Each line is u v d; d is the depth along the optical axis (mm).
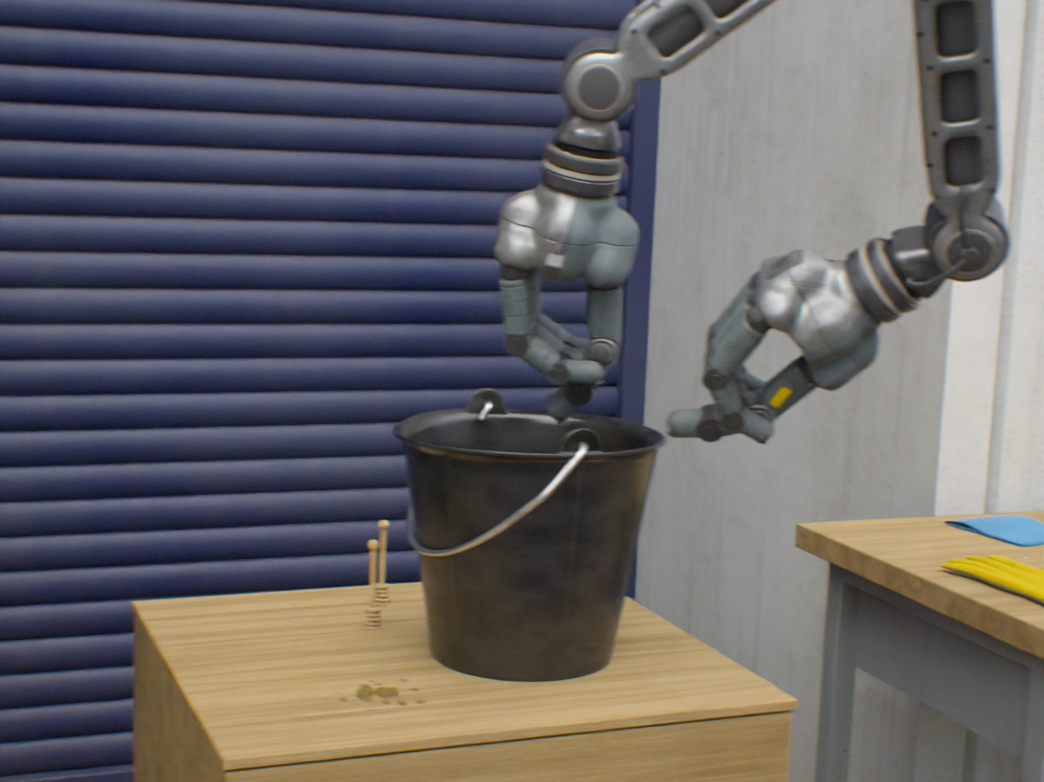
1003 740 2231
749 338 1642
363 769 1582
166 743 1835
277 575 3564
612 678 1806
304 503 3562
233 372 3460
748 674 1839
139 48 3289
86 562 3413
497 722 1651
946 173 1547
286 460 3542
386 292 3564
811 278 1626
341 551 3615
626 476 1760
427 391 3634
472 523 1741
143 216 3356
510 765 1642
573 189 1672
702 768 1730
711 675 1830
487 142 3585
